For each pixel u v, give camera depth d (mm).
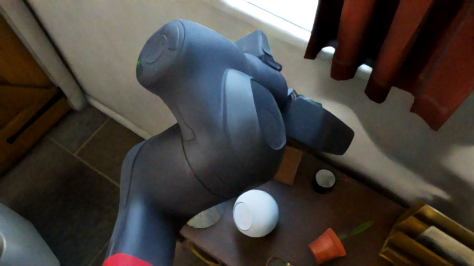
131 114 1683
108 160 1757
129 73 1303
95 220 1619
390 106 679
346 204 856
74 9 1152
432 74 470
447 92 468
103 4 1016
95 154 1770
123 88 1466
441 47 471
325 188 834
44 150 1775
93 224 1610
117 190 1686
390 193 916
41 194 1670
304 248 806
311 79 750
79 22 1209
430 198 834
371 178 913
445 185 766
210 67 337
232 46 378
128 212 345
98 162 1751
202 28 353
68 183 1697
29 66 1527
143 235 328
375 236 822
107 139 1810
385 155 806
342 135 467
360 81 674
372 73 520
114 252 311
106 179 1711
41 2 1264
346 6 452
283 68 775
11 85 1485
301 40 640
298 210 847
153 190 356
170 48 327
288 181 862
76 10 1149
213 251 799
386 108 690
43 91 1636
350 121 783
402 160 785
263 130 327
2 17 1319
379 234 824
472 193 737
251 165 319
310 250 796
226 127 317
